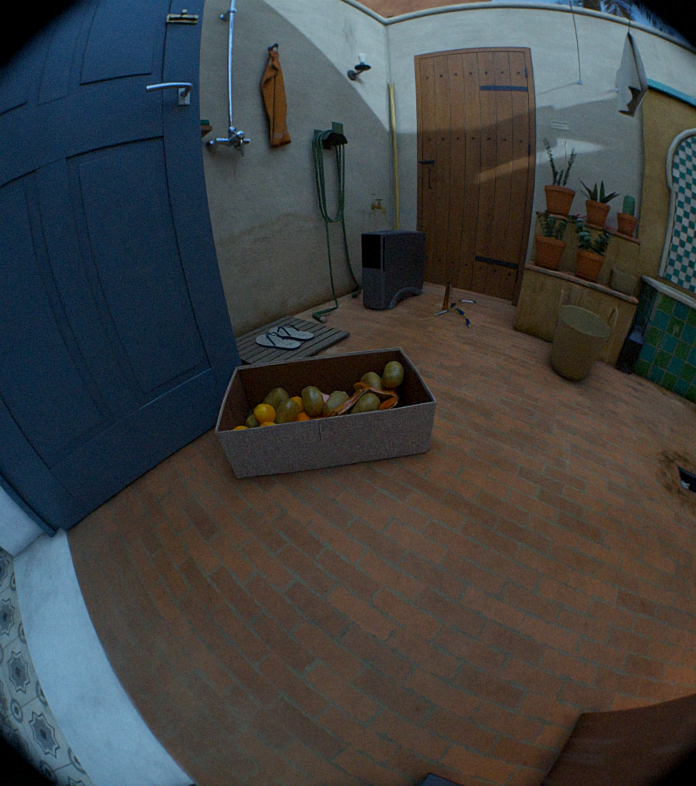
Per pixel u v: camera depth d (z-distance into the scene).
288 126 1.110
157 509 0.643
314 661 0.385
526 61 0.756
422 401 0.801
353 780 0.187
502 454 0.779
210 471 0.762
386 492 0.702
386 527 0.622
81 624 0.334
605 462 0.703
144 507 0.643
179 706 0.265
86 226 0.387
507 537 0.569
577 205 1.227
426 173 1.741
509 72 0.889
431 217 1.933
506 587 0.474
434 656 0.383
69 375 0.477
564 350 1.025
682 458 0.639
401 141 1.679
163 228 0.546
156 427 0.733
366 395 0.816
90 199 0.360
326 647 0.408
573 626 0.366
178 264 0.627
